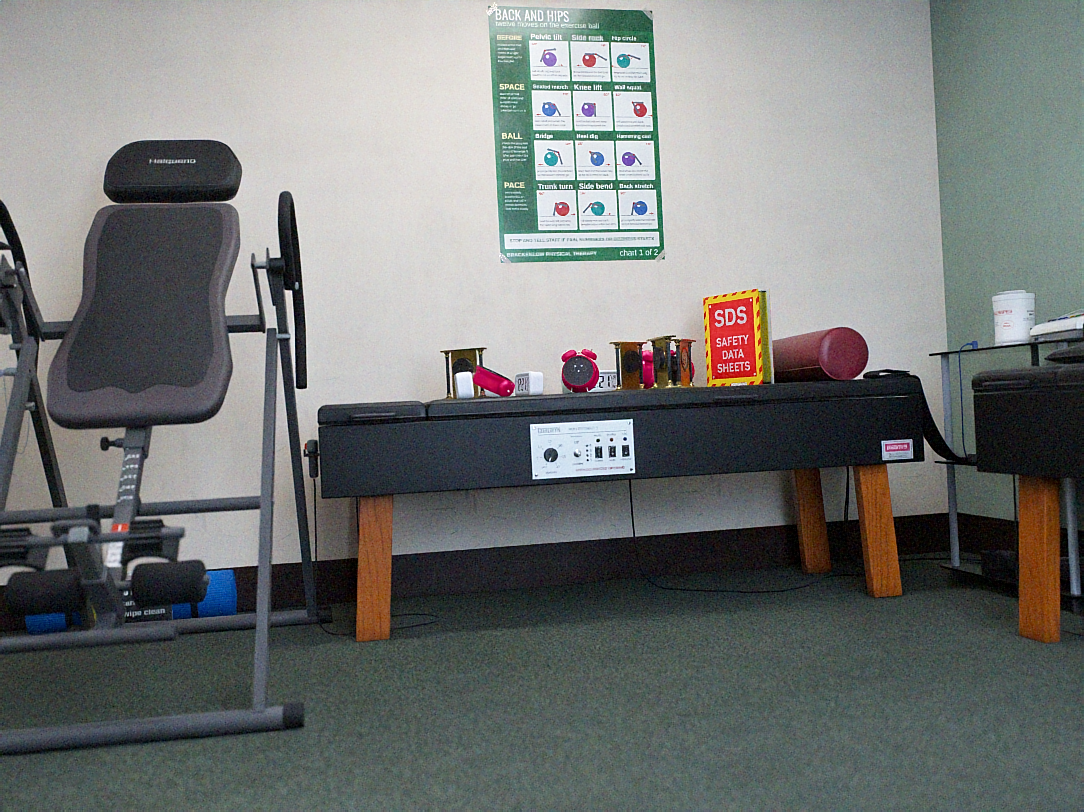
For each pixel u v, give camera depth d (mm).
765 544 3829
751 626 2838
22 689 2541
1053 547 2478
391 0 3588
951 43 3880
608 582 3663
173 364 2490
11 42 3340
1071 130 3285
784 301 3866
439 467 2887
